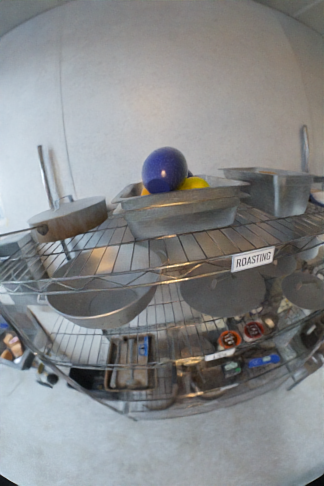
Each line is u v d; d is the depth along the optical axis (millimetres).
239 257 240
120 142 576
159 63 454
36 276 667
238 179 460
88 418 818
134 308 378
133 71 463
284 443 353
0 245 571
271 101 523
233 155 622
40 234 381
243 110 546
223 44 408
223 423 728
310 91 475
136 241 341
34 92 433
